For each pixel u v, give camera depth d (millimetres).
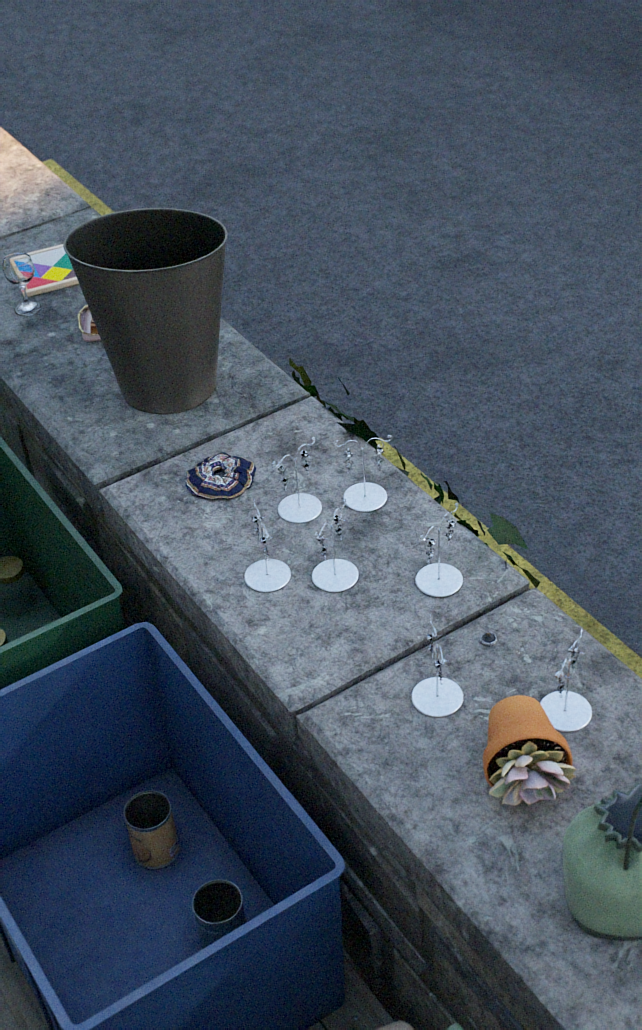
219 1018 1766
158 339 2222
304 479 2182
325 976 1873
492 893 1591
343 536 2073
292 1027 1901
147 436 2291
